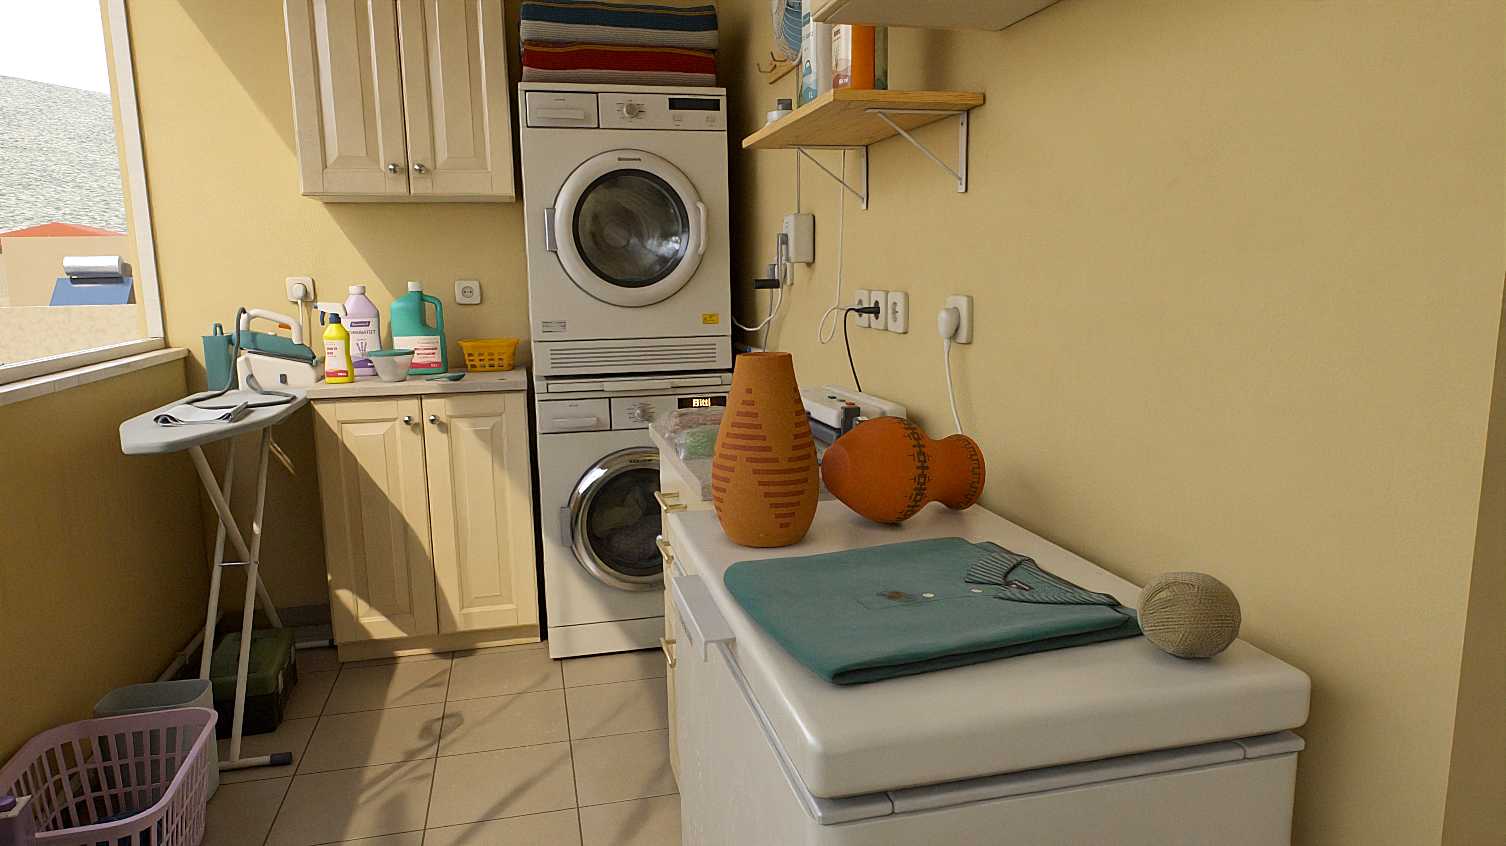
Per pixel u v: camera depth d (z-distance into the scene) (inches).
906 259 74.71
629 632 122.27
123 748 86.47
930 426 72.05
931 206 69.71
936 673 34.76
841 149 83.64
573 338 114.71
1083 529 52.87
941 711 31.82
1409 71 32.29
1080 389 52.40
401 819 86.68
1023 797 32.26
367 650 122.05
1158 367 45.87
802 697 33.00
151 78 119.81
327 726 104.63
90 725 83.92
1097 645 37.07
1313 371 36.91
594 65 112.49
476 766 95.73
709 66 115.79
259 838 84.10
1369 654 35.14
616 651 122.28
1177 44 43.32
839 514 57.06
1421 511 32.77
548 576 118.56
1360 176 34.38
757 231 119.91
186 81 120.76
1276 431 38.89
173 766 87.65
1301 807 38.71
